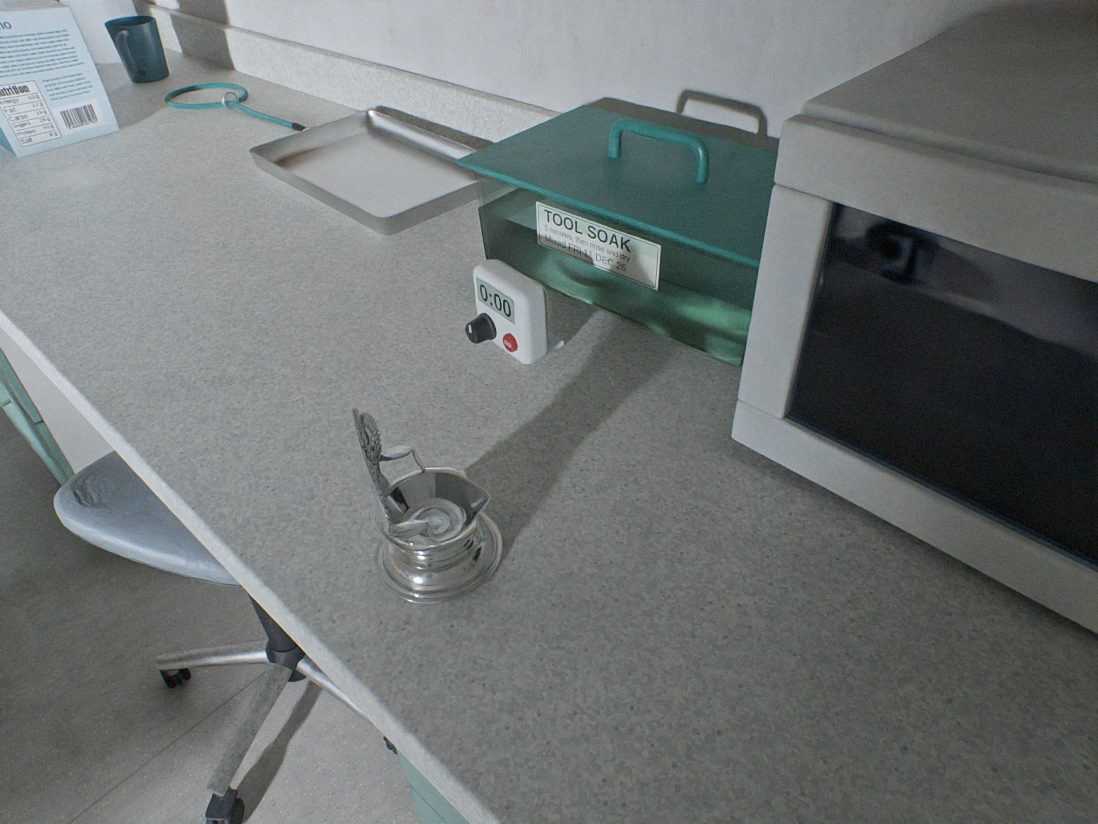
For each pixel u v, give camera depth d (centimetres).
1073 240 31.7
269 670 128.3
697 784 35.8
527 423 56.5
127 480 97.3
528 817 35.0
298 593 45.4
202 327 68.5
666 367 61.1
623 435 55.0
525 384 60.1
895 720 37.7
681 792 35.6
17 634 150.6
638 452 53.6
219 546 48.9
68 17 100.7
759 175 63.3
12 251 81.9
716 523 48.2
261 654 131.1
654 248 59.0
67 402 137.4
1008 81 40.5
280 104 116.4
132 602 155.6
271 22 120.2
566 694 39.7
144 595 156.9
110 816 122.9
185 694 139.1
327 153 99.1
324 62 112.2
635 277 61.9
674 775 36.2
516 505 50.1
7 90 99.6
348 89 111.4
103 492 95.2
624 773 36.4
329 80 113.6
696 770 36.3
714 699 39.1
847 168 37.3
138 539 92.1
